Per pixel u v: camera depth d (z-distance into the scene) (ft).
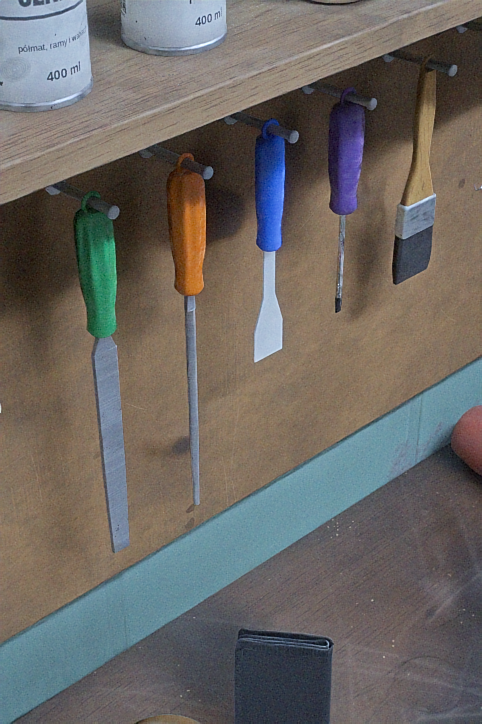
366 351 4.073
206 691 3.895
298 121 3.366
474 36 3.698
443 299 4.234
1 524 3.319
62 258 3.038
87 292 2.928
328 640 3.521
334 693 3.886
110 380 3.118
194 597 4.175
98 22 2.647
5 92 2.305
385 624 4.101
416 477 4.653
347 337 3.968
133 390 3.421
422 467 4.696
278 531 4.329
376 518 4.486
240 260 3.467
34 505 3.370
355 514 4.502
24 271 2.978
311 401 3.997
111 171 3.015
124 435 3.480
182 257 3.068
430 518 4.484
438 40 3.598
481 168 4.030
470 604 4.166
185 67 2.468
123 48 2.541
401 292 4.051
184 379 3.540
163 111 2.341
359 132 3.252
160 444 3.601
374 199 3.738
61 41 2.265
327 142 3.482
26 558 3.445
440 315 4.267
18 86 2.291
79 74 2.331
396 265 3.707
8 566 3.412
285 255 3.584
